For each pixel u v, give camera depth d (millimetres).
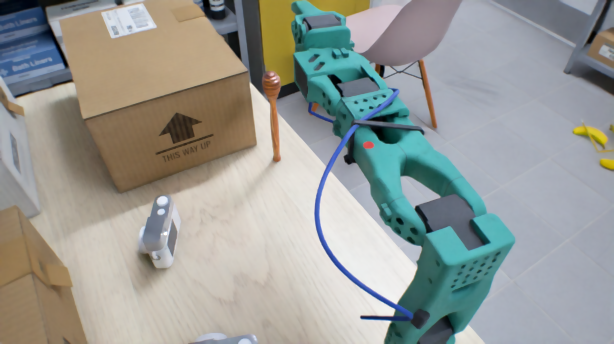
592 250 1592
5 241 405
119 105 522
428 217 261
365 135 315
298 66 375
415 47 1554
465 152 1968
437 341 331
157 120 556
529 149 1984
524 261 1559
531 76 2414
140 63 589
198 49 616
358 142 312
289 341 460
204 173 635
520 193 1793
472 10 2994
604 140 1987
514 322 1395
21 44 1501
